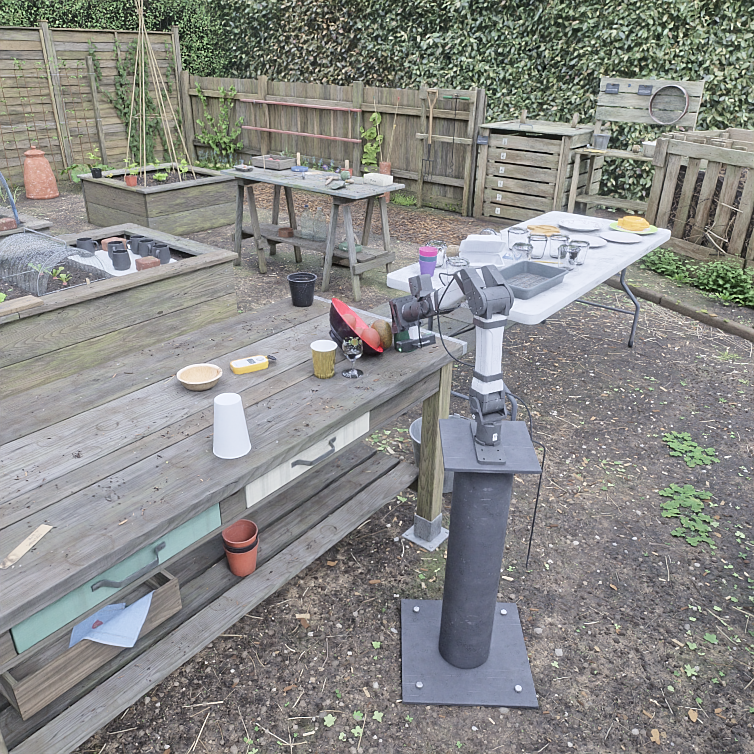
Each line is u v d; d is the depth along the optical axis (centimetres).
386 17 863.5
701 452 308.7
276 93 859.5
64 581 119.3
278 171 518.4
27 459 152.7
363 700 188.0
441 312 178.1
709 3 658.8
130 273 331.0
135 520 134.0
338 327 198.9
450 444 169.2
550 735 179.5
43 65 809.7
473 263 311.5
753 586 231.2
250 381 190.3
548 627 213.0
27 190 766.1
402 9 843.2
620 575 234.8
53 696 155.3
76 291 305.6
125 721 180.8
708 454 307.4
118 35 871.8
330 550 243.6
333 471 243.8
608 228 389.1
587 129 662.6
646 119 618.9
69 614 125.9
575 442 314.5
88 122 873.6
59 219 683.1
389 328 208.8
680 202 542.8
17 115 803.4
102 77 871.3
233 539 196.9
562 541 250.7
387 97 756.7
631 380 375.0
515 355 402.1
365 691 190.4
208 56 1062.9
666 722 183.8
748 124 693.6
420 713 184.6
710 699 190.6
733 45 667.2
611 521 262.1
